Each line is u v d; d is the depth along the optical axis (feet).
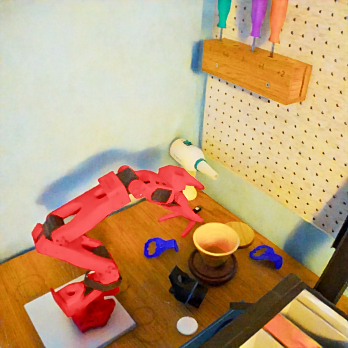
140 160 2.841
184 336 1.929
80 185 2.513
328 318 1.490
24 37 1.682
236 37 2.242
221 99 2.580
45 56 1.834
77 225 1.467
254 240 2.693
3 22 1.551
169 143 2.987
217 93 2.589
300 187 2.304
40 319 1.818
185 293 2.017
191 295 2.028
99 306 1.918
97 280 1.850
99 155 2.509
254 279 2.358
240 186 2.896
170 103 2.759
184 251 2.517
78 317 1.799
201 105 2.903
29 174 2.145
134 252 2.450
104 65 2.159
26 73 1.801
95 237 2.525
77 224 1.467
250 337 1.277
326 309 1.451
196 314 2.070
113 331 1.839
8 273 2.111
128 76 2.341
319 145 2.068
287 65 1.806
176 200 1.783
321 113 1.974
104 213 1.554
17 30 1.631
